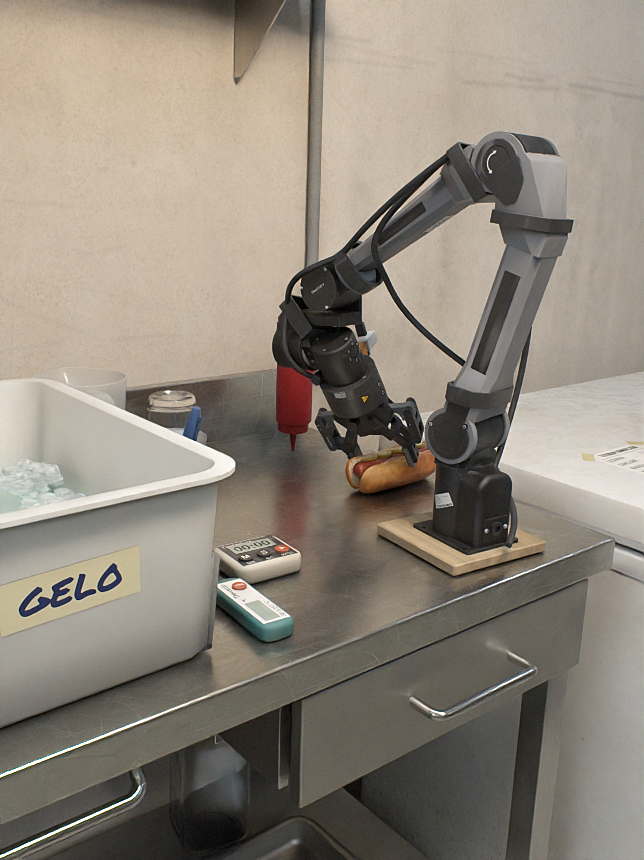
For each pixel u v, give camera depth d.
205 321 1.358
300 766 0.780
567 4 1.720
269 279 1.417
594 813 1.246
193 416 0.970
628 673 1.166
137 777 0.682
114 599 0.664
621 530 1.144
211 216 1.323
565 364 1.988
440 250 1.650
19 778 0.595
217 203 1.324
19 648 0.623
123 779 1.457
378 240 0.966
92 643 0.663
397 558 0.955
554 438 1.421
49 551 0.617
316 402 1.540
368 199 1.510
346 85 1.427
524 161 0.823
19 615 0.615
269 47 1.320
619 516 1.143
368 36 1.432
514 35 1.646
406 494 1.159
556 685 1.080
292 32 1.340
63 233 1.184
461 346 1.749
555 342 1.945
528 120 1.724
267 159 1.363
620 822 1.212
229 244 1.354
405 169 1.549
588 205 1.909
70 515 0.620
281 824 1.369
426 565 0.939
